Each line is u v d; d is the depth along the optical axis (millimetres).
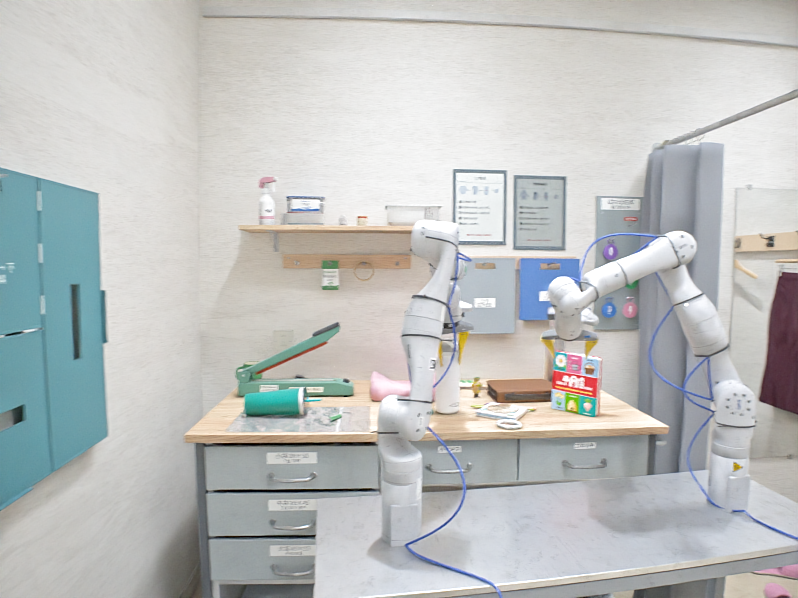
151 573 1623
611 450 1582
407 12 2113
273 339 2156
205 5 2080
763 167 2277
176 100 1860
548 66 2186
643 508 1280
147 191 1629
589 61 2195
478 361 2251
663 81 2221
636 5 2192
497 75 2175
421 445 1542
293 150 2143
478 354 2249
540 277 2205
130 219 1512
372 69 2141
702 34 2196
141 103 1569
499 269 2192
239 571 1534
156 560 1666
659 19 2202
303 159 2148
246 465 1514
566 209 2232
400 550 1097
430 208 2021
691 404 1992
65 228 1121
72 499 1190
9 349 934
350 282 2194
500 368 2260
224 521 1521
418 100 2161
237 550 1529
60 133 1146
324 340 1930
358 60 2135
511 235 2224
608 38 2194
